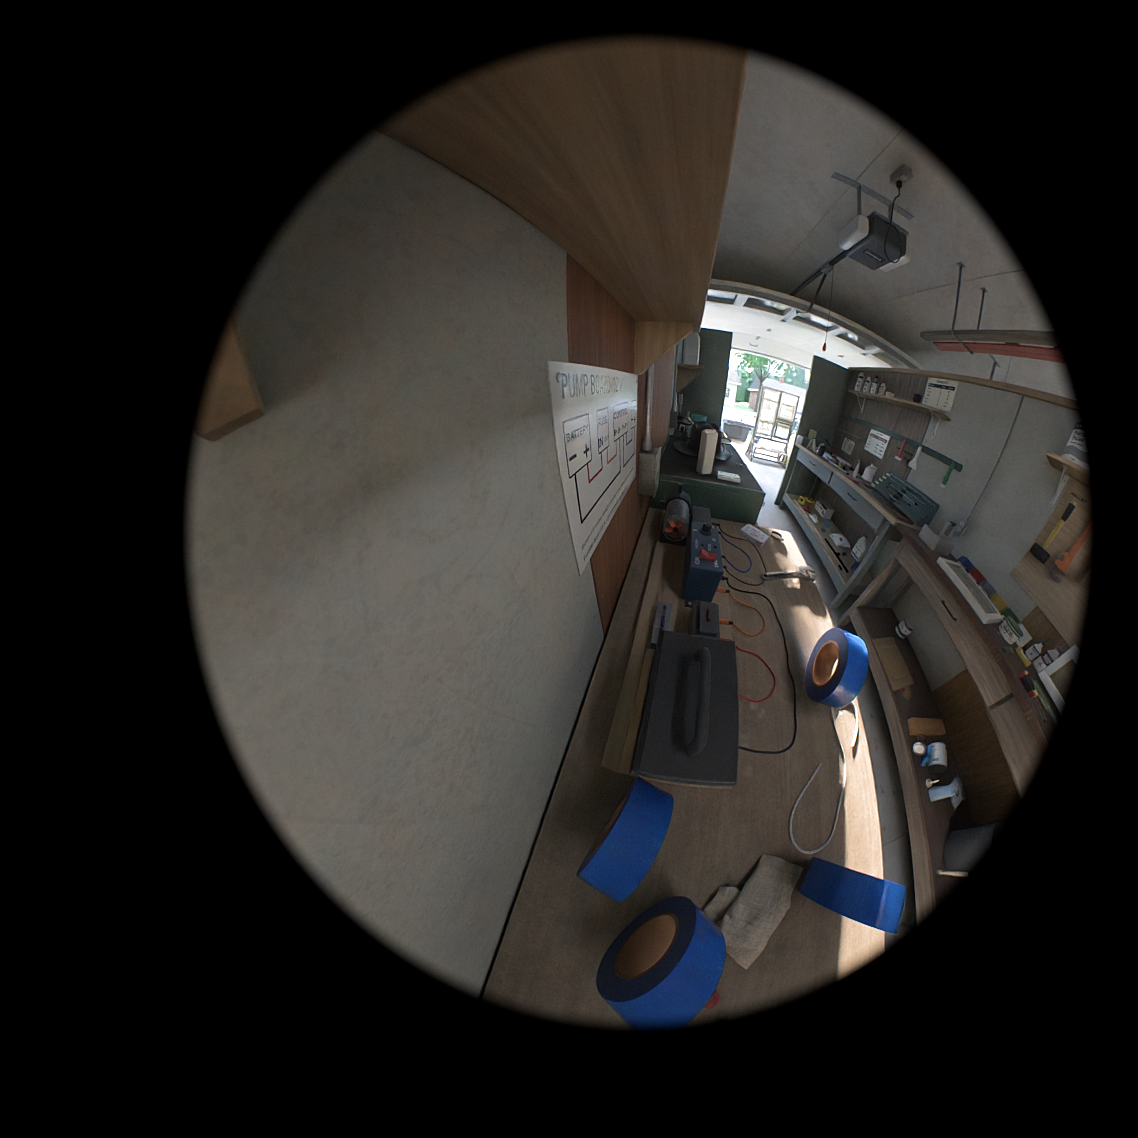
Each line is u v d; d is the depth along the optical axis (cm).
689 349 117.2
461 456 7.8
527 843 10.5
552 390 13.3
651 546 59.9
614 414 27.4
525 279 7.3
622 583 51.5
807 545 197.4
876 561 122.2
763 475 359.5
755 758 20.7
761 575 50.0
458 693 7.9
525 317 8.7
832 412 178.3
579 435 19.0
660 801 13.0
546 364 12.1
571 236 7.2
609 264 11.2
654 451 49.7
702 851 11.3
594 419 21.5
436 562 7.1
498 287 6.1
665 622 37.3
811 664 29.4
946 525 43.0
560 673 21.5
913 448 80.4
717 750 14.4
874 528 95.2
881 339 85.5
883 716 57.8
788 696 27.4
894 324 81.4
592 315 15.7
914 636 67.9
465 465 8.1
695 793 18.0
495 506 10.7
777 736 22.6
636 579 50.3
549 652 18.7
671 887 7.7
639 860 7.2
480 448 8.8
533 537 14.9
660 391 69.9
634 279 14.0
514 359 9.3
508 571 12.4
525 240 5.7
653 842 8.7
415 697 5.2
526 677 14.8
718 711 17.5
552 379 13.0
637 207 5.1
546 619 17.9
